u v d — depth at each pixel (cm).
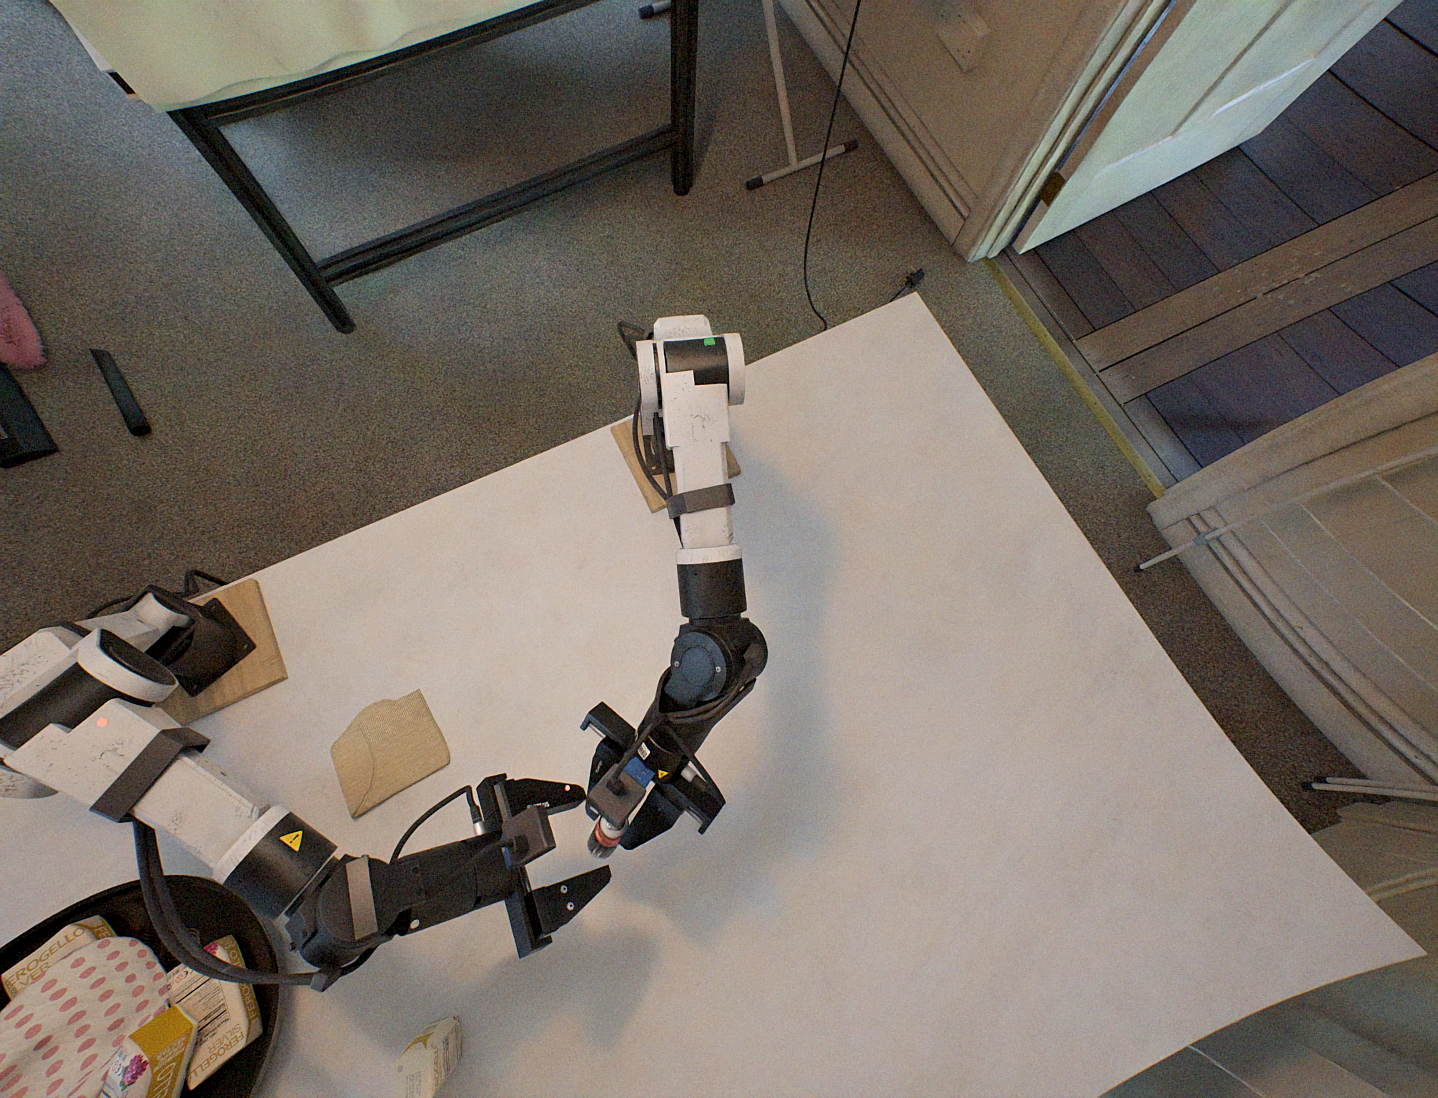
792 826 91.6
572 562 101.5
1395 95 233.1
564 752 93.6
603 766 70.6
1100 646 100.0
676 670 62.9
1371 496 145.5
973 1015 86.0
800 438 108.6
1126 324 210.0
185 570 179.9
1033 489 107.0
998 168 187.9
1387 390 135.3
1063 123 172.7
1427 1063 115.2
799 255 214.5
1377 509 145.8
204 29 128.5
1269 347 208.6
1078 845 92.0
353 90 228.4
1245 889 91.4
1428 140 228.1
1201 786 94.7
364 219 213.8
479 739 93.8
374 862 57.8
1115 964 88.2
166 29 126.6
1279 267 216.8
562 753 93.5
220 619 95.7
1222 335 209.6
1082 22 154.1
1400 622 152.8
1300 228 220.8
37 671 59.5
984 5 175.5
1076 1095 84.4
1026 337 207.8
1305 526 157.7
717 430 62.1
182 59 129.6
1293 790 171.7
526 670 96.7
